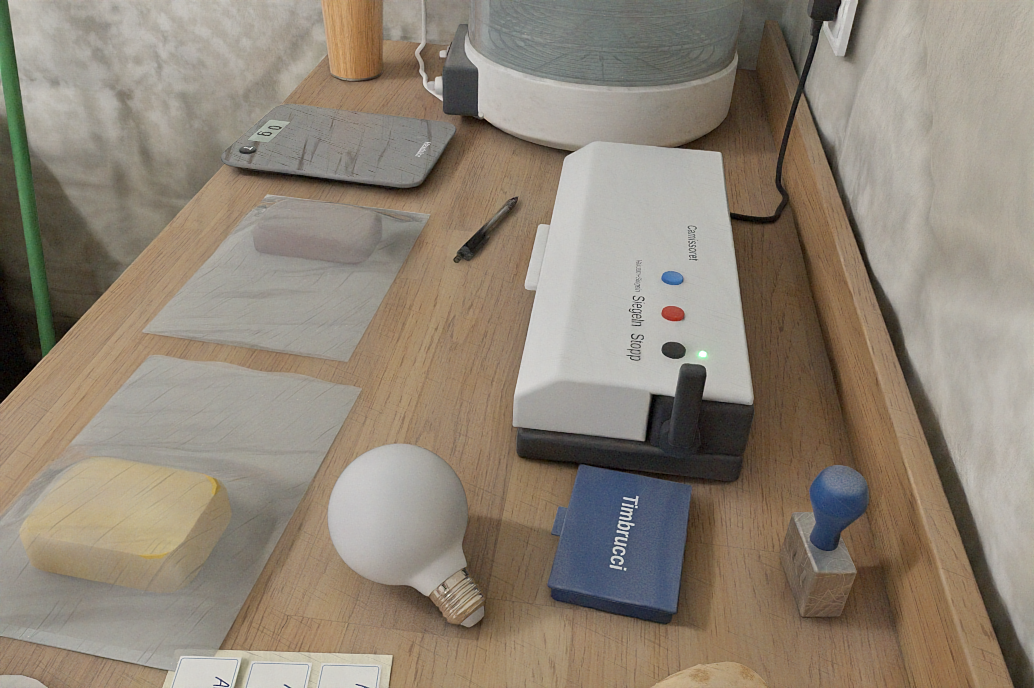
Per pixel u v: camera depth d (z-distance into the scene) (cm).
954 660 44.2
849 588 51.0
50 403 65.7
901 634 51.4
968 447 51.9
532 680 48.9
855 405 64.9
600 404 58.7
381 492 49.3
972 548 51.4
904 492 53.4
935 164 61.9
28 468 60.3
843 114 91.5
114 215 162.7
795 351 74.6
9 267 172.6
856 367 65.7
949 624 45.2
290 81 144.0
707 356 60.2
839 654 51.0
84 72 147.7
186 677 47.8
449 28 136.6
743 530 58.3
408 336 74.2
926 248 64.2
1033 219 46.8
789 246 89.0
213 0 137.9
